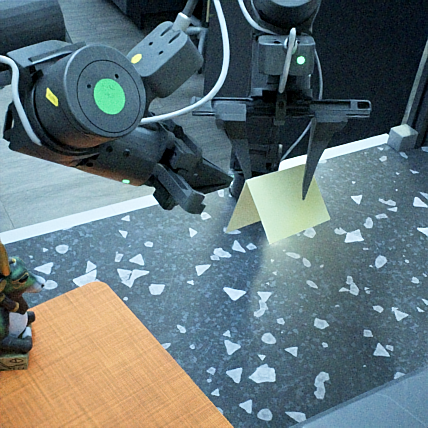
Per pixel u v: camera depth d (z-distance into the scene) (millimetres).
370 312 1013
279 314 993
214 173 615
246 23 2439
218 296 1010
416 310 1026
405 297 1045
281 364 923
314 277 1060
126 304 982
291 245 1115
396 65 2646
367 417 105
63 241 1073
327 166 1303
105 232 1099
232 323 971
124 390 868
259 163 1104
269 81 652
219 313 984
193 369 903
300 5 596
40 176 2465
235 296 1013
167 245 1087
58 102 454
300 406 874
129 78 478
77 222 1116
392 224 1181
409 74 2711
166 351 921
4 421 822
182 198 529
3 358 862
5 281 811
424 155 1361
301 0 596
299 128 2593
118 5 3456
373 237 1149
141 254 1066
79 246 1068
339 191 1243
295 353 940
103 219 1123
